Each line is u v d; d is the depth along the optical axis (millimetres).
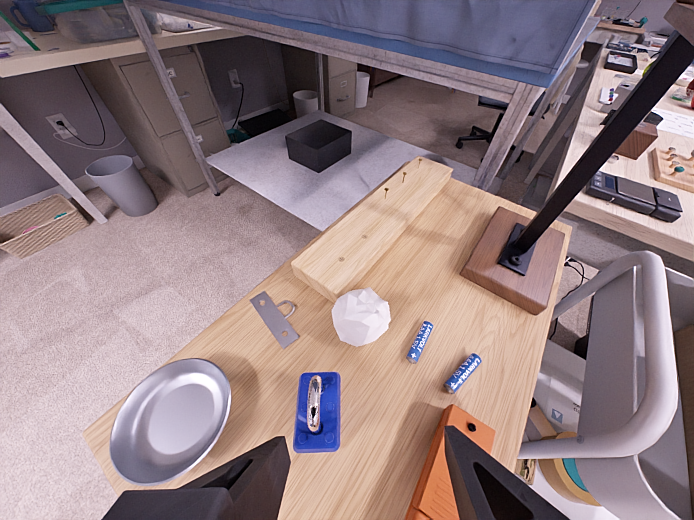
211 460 180
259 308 256
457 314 265
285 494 171
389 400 211
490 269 280
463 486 86
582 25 310
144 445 177
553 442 286
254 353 229
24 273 1134
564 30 316
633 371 265
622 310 332
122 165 1344
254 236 1350
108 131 1479
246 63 1920
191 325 1020
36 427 780
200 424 188
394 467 183
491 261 288
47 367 892
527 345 247
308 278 264
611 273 378
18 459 729
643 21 1956
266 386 213
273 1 530
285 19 547
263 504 86
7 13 1033
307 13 505
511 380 225
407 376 223
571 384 587
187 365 205
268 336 240
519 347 245
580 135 571
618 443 217
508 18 334
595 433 266
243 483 79
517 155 1296
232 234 1351
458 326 256
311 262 269
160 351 949
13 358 904
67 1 855
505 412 209
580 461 266
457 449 96
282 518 163
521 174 1884
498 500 86
